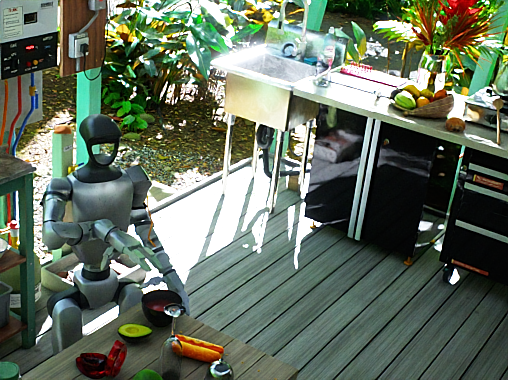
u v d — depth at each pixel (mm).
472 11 4272
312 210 4716
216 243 4539
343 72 4733
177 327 2410
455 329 3995
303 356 3674
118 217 2566
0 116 3572
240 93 4749
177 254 4399
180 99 7191
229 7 6797
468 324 4047
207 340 2367
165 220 4736
